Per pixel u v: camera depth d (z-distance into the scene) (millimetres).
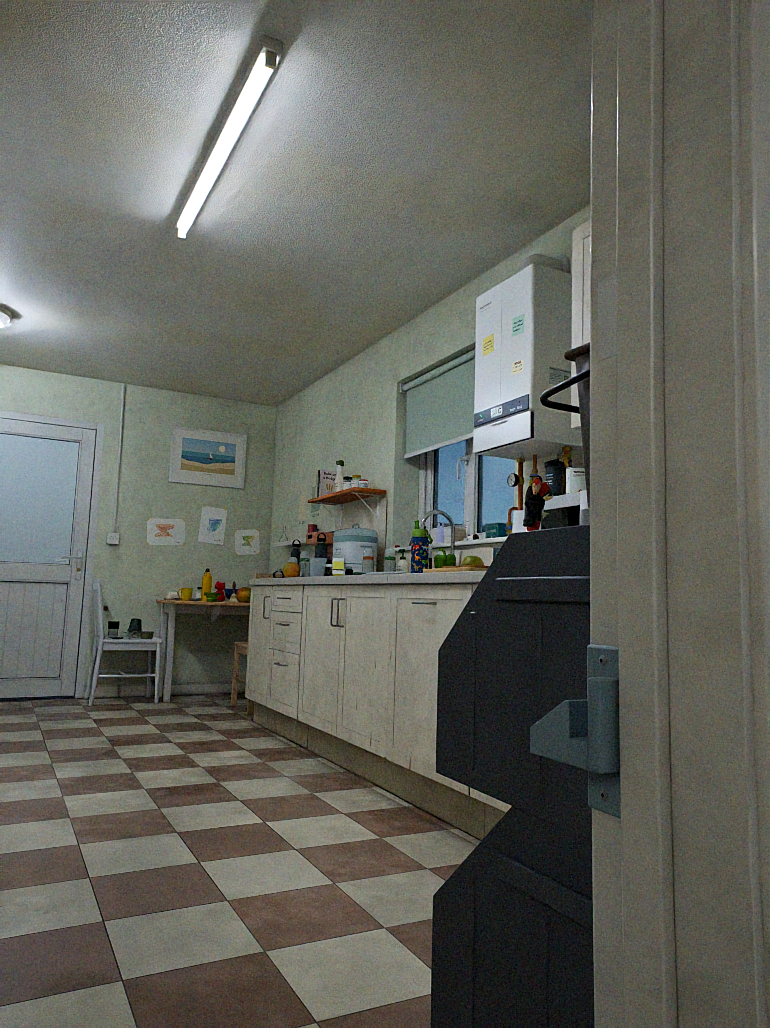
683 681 456
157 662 5386
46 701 5348
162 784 3118
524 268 2944
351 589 3443
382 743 3054
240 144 2738
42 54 2332
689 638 455
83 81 2442
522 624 794
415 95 2445
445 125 2591
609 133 557
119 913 1869
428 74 2348
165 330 4680
